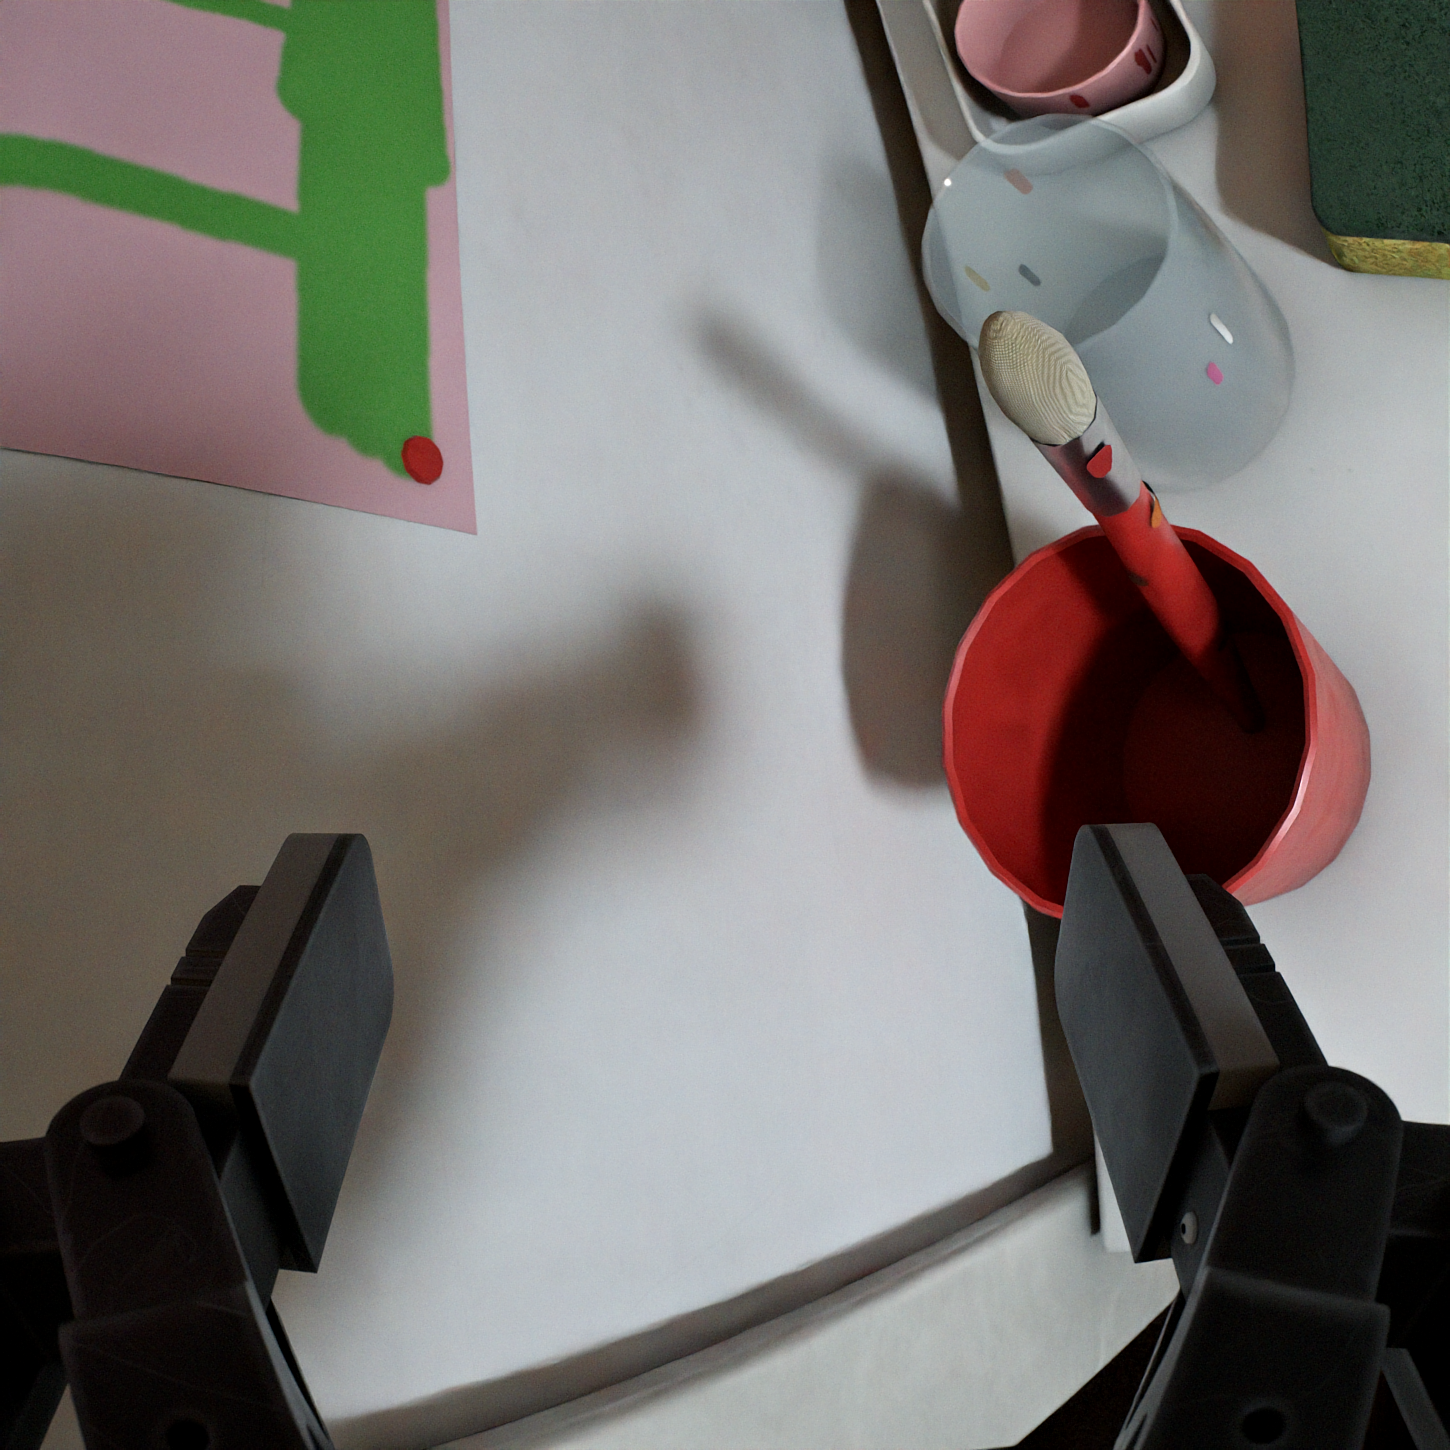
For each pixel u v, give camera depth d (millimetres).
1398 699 280
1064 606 265
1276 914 296
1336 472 295
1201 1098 82
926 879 321
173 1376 52
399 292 213
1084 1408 986
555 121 266
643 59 304
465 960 197
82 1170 71
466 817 204
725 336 302
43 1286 71
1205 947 93
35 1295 71
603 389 258
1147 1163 90
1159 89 328
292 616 184
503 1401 179
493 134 247
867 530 337
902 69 394
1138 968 95
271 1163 85
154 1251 65
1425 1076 263
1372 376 288
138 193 169
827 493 324
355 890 111
